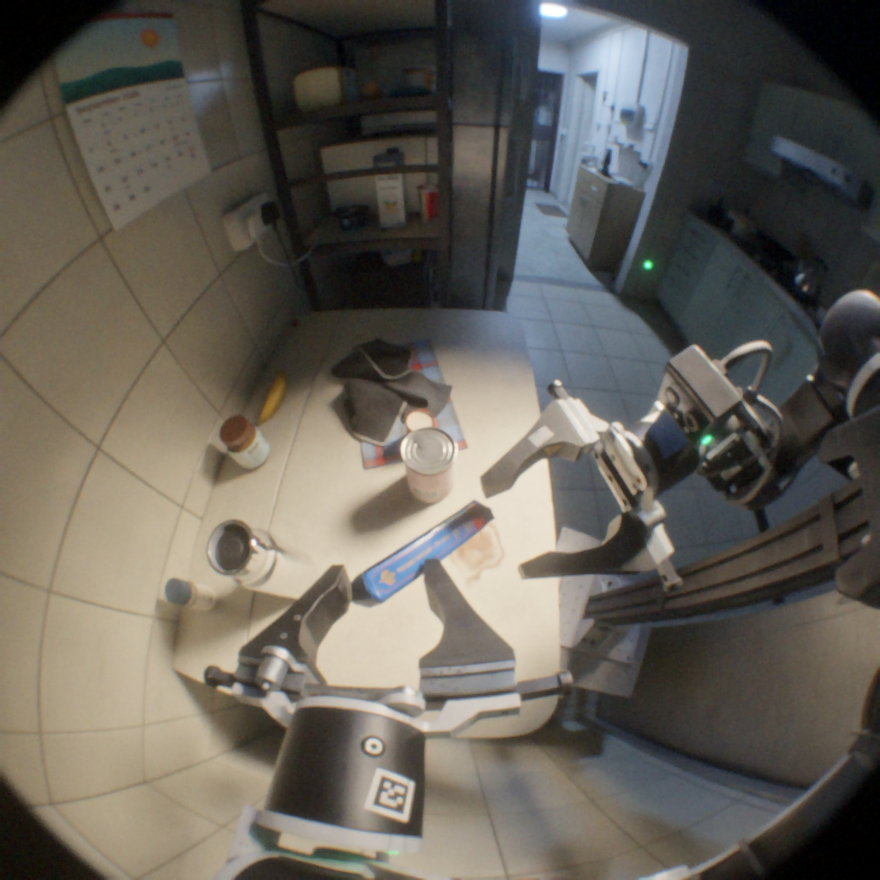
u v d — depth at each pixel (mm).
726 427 175
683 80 639
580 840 192
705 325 1534
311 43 402
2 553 111
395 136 667
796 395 198
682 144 1026
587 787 354
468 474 538
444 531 211
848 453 112
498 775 469
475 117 845
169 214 309
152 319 342
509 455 213
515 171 1068
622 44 971
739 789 147
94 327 240
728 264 1205
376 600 168
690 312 1668
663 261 1820
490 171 1058
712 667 426
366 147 624
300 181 558
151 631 323
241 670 113
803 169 449
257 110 386
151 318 340
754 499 260
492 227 1302
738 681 335
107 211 191
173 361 404
